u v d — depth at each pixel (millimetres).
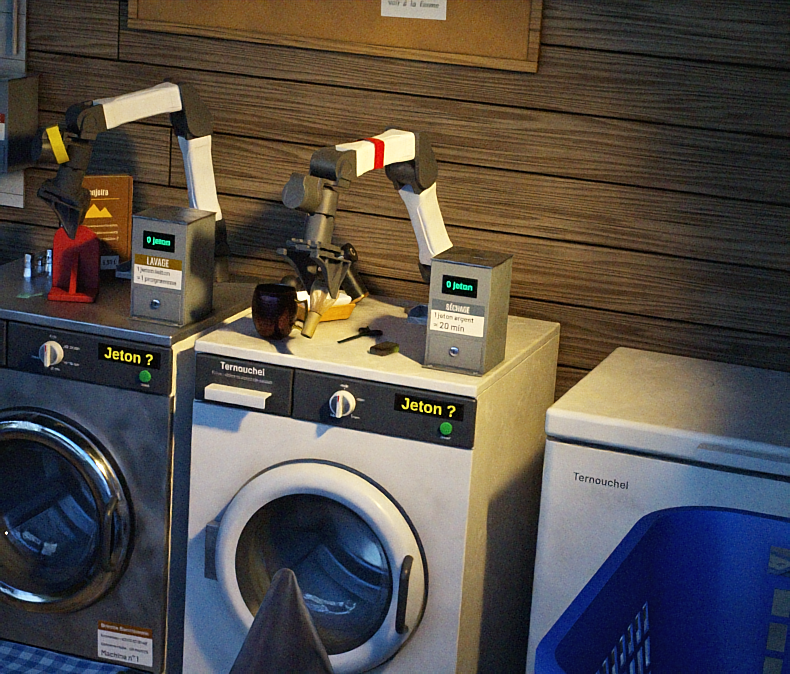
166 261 4052
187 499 4188
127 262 4172
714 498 3652
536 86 4256
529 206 4322
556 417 3724
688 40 4119
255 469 4000
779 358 4198
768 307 4182
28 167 4689
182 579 4226
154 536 4121
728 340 4229
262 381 3946
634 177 4225
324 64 4418
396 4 4314
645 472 3689
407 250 4446
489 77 4289
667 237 4228
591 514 3746
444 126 4352
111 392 4081
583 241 4296
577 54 4209
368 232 4470
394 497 3903
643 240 4248
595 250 4290
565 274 4326
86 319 4080
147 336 4016
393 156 3958
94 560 4138
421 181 4012
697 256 4214
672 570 2265
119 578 4182
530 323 4283
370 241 4473
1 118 4575
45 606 4200
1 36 4683
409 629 3923
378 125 4406
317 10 4383
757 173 4130
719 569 2284
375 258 4478
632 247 4260
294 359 3909
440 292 3853
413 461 3871
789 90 4068
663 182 4205
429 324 3876
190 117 4274
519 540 4252
